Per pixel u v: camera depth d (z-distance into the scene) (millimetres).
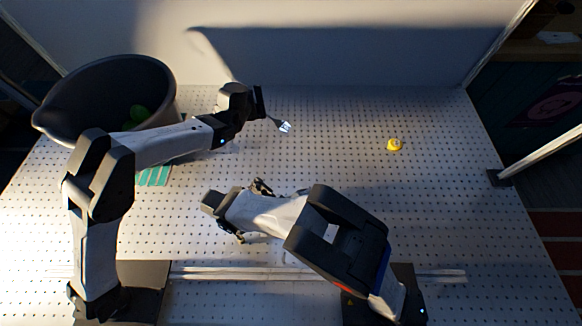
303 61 903
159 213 725
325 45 844
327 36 815
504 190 760
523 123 1394
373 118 913
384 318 451
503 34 788
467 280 603
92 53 882
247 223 387
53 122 637
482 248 671
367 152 835
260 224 344
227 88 544
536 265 648
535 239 683
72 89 693
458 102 954
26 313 596
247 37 821
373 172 795
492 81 1128
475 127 889
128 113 850
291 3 725
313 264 261
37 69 2286
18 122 1552
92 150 361
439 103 951
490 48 840
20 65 2316
